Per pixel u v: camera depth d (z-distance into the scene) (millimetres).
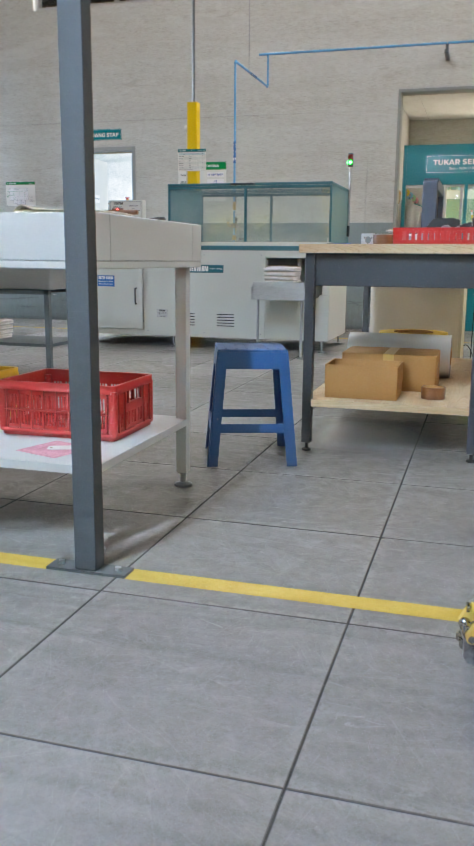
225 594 1957
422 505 2682
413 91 8786
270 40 9120
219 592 1968
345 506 2663
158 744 1352
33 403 2512
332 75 9002
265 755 1325
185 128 8112
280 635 1747
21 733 1379
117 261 2147
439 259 3142
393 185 9034
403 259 3180
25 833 1140
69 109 1861
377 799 1218
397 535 2387
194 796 1221
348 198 7523
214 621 1811
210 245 7131
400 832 1148
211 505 2661
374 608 1885
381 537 2375
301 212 9377
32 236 2057
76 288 1939
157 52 9508
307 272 3287
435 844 1125
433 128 13084
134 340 7926
